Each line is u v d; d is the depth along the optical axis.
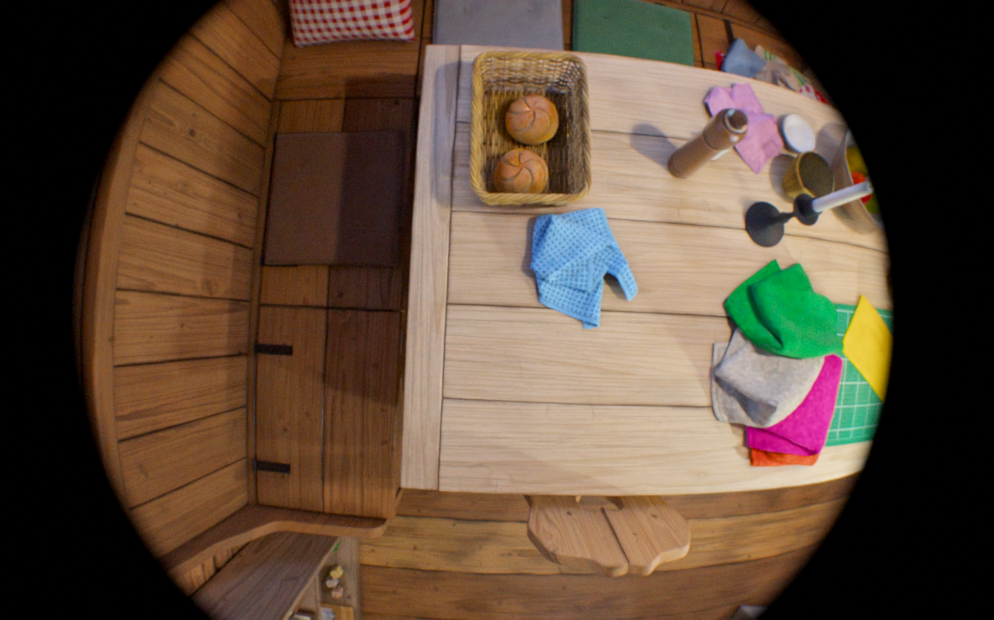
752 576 1.363
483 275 0.636
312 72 0.952
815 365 0.567
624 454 0.627
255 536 0.808
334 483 0.922
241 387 0.905
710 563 1.367
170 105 0.622
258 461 0.922
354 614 1.263
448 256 0.640
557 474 0.627
